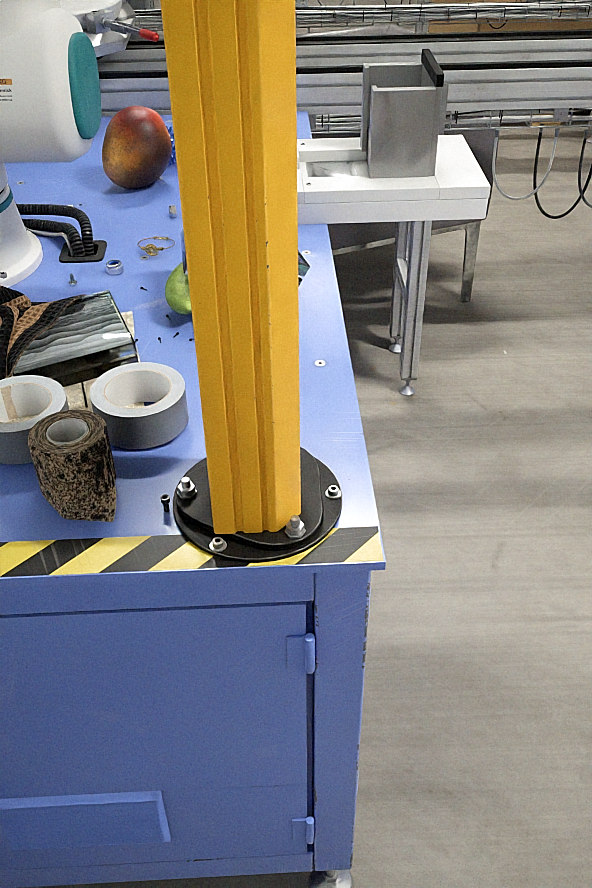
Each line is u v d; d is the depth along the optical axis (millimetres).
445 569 1978
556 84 1964
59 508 940
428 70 1467
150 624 949
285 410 814
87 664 988
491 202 3531
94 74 1244
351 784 1184
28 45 1120
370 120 1461
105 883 1442
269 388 783
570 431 2366
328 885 1415
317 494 943
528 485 2197
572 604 1895
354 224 2540
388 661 1783
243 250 695
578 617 1867
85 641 962
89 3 1871
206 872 1327
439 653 1797
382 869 1456
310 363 1169
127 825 1211
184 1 578
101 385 1043
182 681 1017
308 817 1234
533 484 2200
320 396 1110
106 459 941
